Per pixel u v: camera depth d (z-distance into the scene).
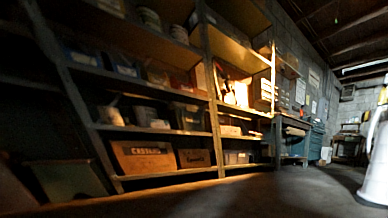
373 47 2.669
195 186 1.271
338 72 3.681
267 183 1.461
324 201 1.017
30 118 0.803
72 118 0.927
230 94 1.748
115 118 0.889
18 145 0.799
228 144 1.991
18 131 0.785
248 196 1.046
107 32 0.847
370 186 0.975
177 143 1.507
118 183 0.959
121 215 0.687
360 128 4.207
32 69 0.737
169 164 1.218
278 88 2.185
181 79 1.337
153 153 1.099
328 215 0.797
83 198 0.896
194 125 1.263
